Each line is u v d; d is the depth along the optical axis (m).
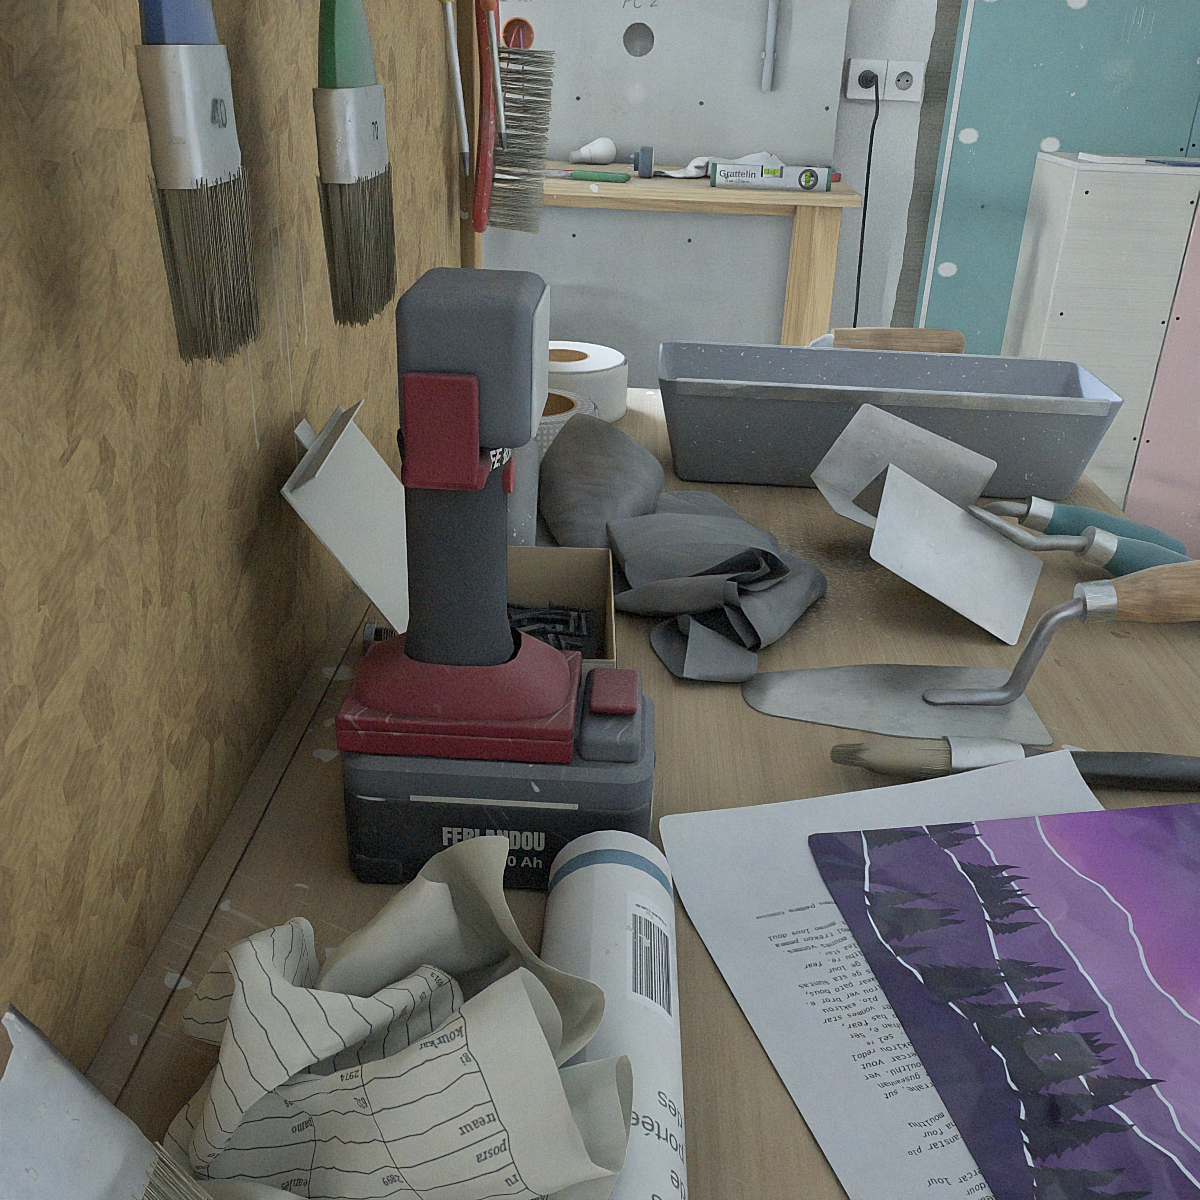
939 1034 0.428
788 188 2.250
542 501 0.827
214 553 0.503
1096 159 2.369
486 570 0.456
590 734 0.471
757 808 0.528
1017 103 2.547
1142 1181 0.375
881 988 0.449
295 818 0.536
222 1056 0.324
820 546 0.851
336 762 0.578
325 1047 0.327
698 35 2.514
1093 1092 0.406
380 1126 0.309
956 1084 0.407
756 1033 0.427
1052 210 2.472
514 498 0.738
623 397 1.121
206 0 0.328
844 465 0.851
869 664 0.687
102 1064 0.406
